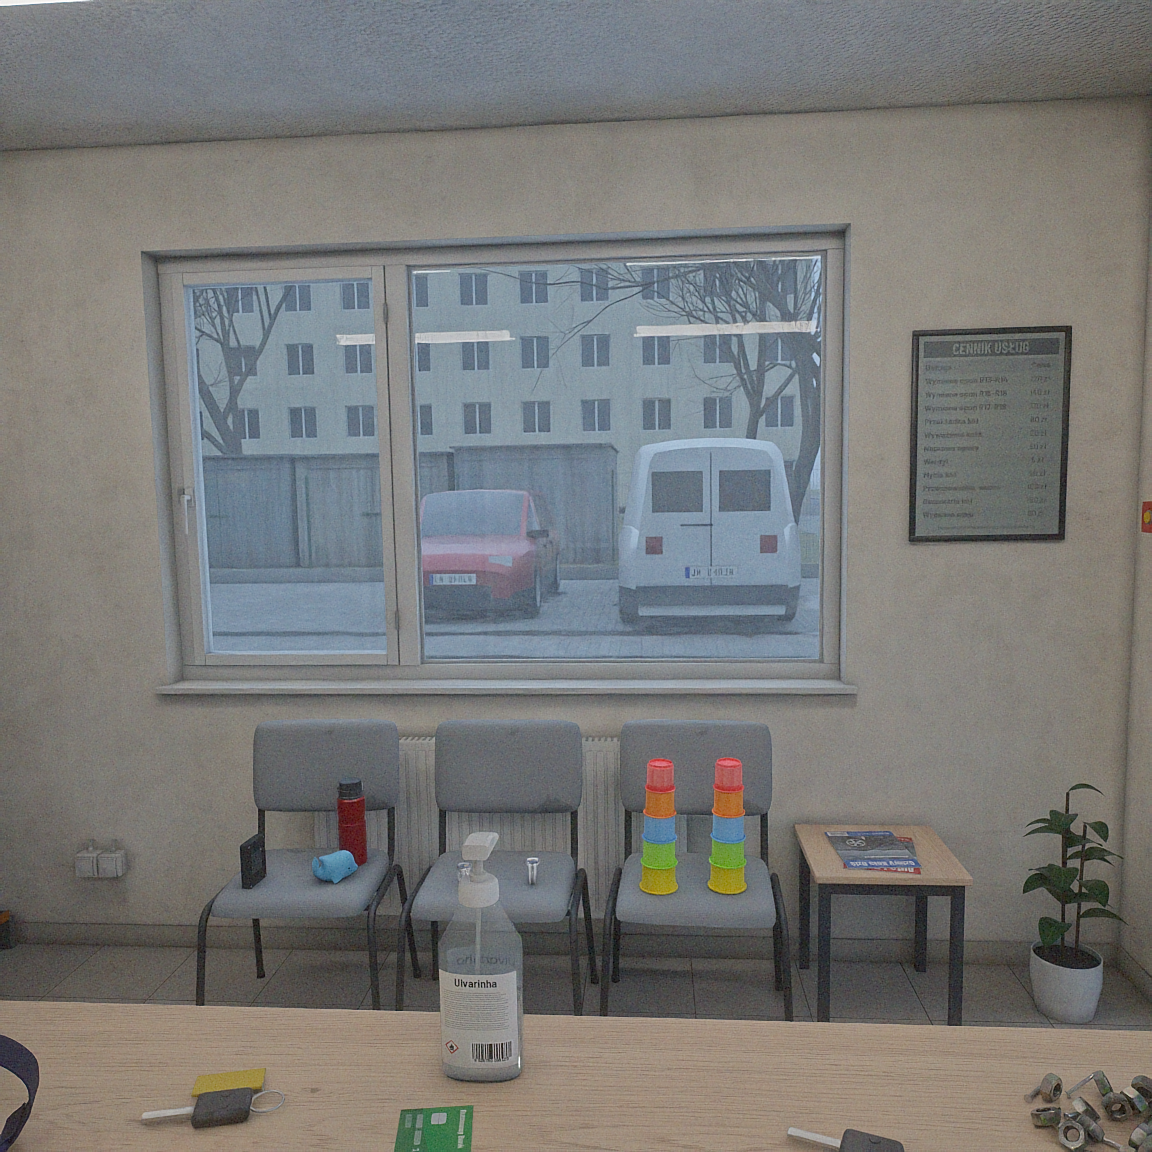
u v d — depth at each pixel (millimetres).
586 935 2879
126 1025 827
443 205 2900
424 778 3012
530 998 2859
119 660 3137
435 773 2859
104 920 3241
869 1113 695
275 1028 818
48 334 3040
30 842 3232
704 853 2763
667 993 2874
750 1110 701
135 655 3131
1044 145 2749
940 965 3009
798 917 3048
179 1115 698
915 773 2970
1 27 2196
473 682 3093
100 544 3100
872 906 3025
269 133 2880
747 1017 2737
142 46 2302
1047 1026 2665
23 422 3077
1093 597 2871
